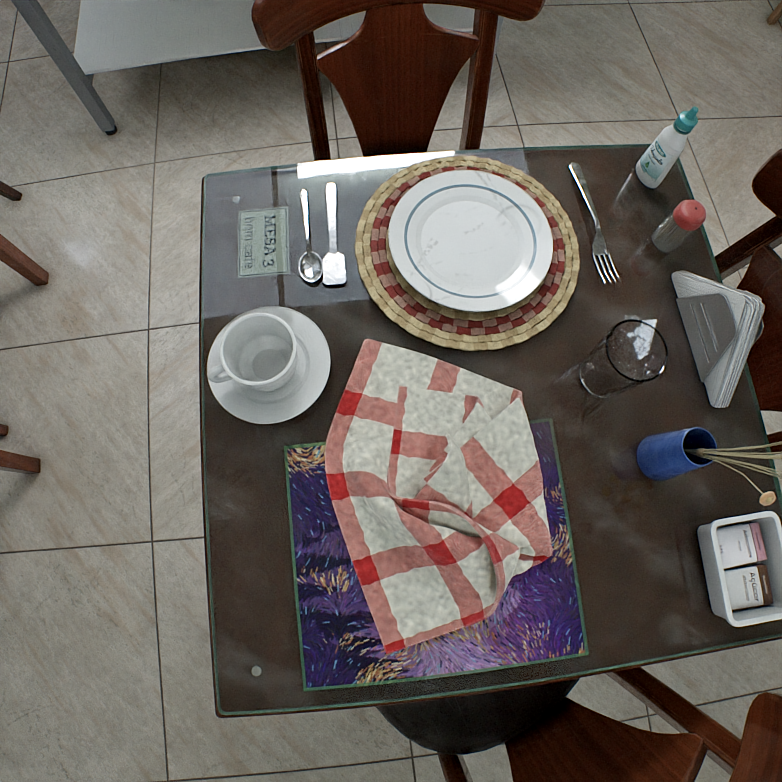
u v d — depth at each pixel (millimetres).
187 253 1524
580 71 1730
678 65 1748
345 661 512
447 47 832
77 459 1355
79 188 1594
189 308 1475
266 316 545
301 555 541
